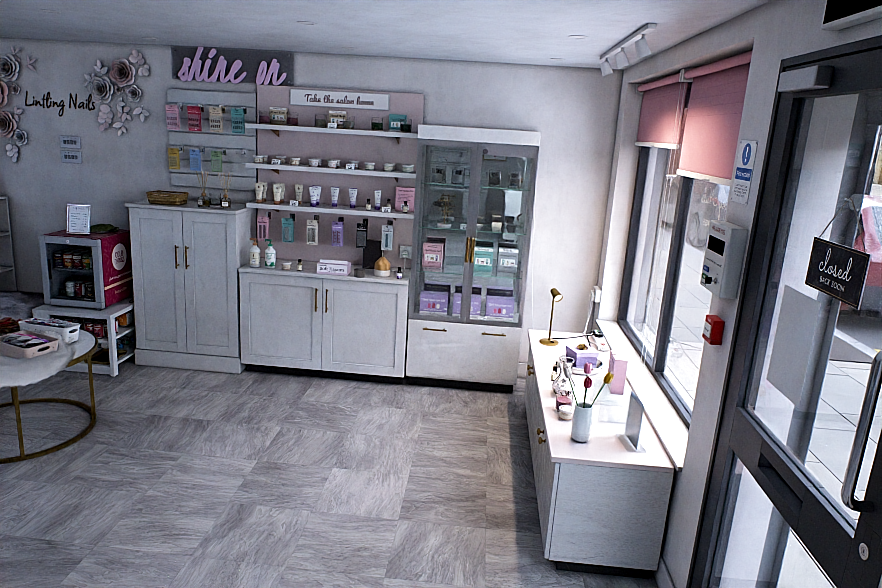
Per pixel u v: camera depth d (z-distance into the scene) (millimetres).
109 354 4478
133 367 4699
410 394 4531
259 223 4678
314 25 3236
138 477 3290
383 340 4559
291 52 4537
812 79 1672
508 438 3966
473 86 4492
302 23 3179
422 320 4517
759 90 2104
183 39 4171
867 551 1361
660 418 3012
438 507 3196
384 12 2745
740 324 2125
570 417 2974
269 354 4656
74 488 3157
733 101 2593
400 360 4576
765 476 1861
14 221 5010
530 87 4463
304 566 2710
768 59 2051
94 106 4740
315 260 4845
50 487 3152
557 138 4529
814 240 1679
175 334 4690
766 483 1851
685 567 2444
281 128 4399
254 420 3995
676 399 3175
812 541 1582
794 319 1799
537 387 3606
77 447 3542
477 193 4274
